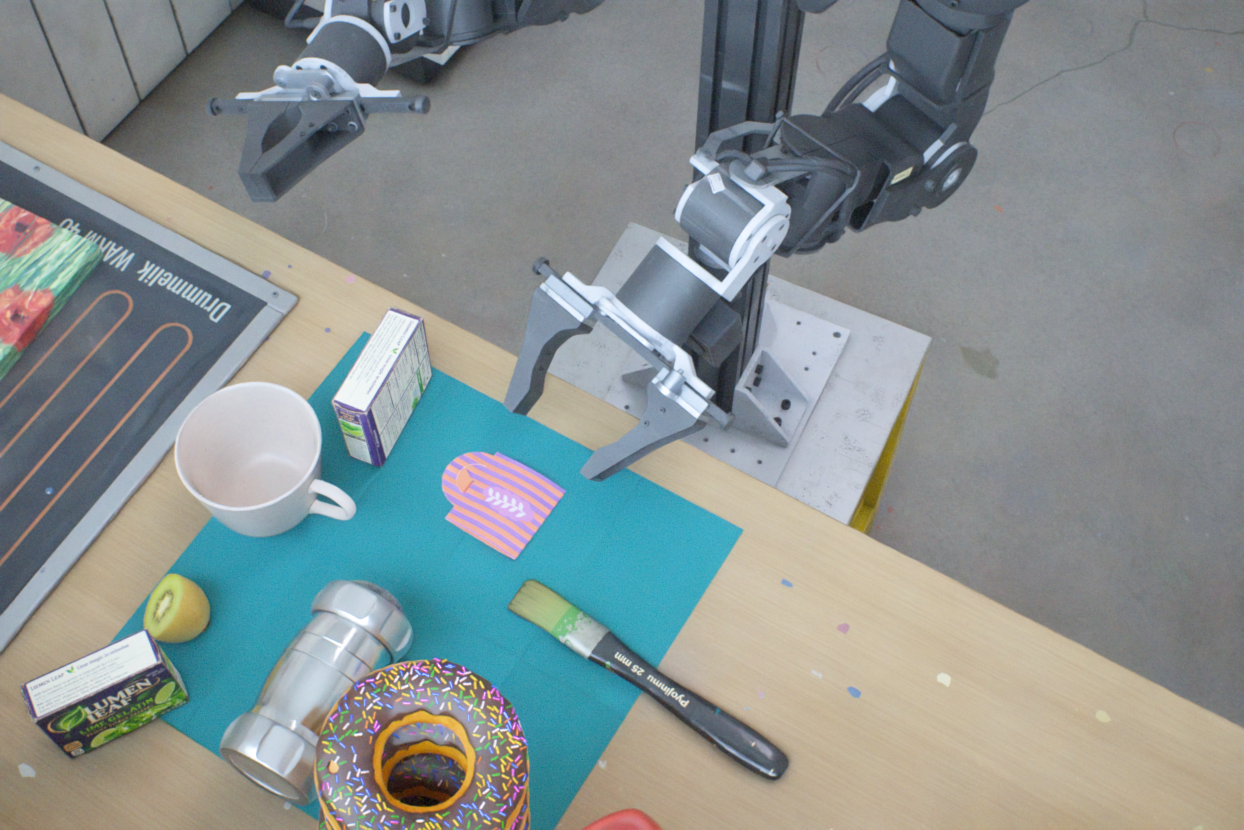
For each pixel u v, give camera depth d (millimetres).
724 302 1066
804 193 1034
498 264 2282
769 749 952
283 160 1006
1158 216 2329
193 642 999
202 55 2514
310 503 1020
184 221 1183
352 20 1061
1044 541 2039
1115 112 2441
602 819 772
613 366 1622
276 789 930
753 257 998
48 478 1057
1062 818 936
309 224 2324
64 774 952
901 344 1635
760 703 977
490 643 999
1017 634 1001
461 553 1033
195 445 1016
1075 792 944
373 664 939
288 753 894
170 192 1199
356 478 1063
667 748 962
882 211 1083
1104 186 2360
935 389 2165
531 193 2353
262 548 1035
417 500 1054
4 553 1026
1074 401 2154
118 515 1049
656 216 2328
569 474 1064
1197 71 2491
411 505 1052
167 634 970
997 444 2118
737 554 1033
